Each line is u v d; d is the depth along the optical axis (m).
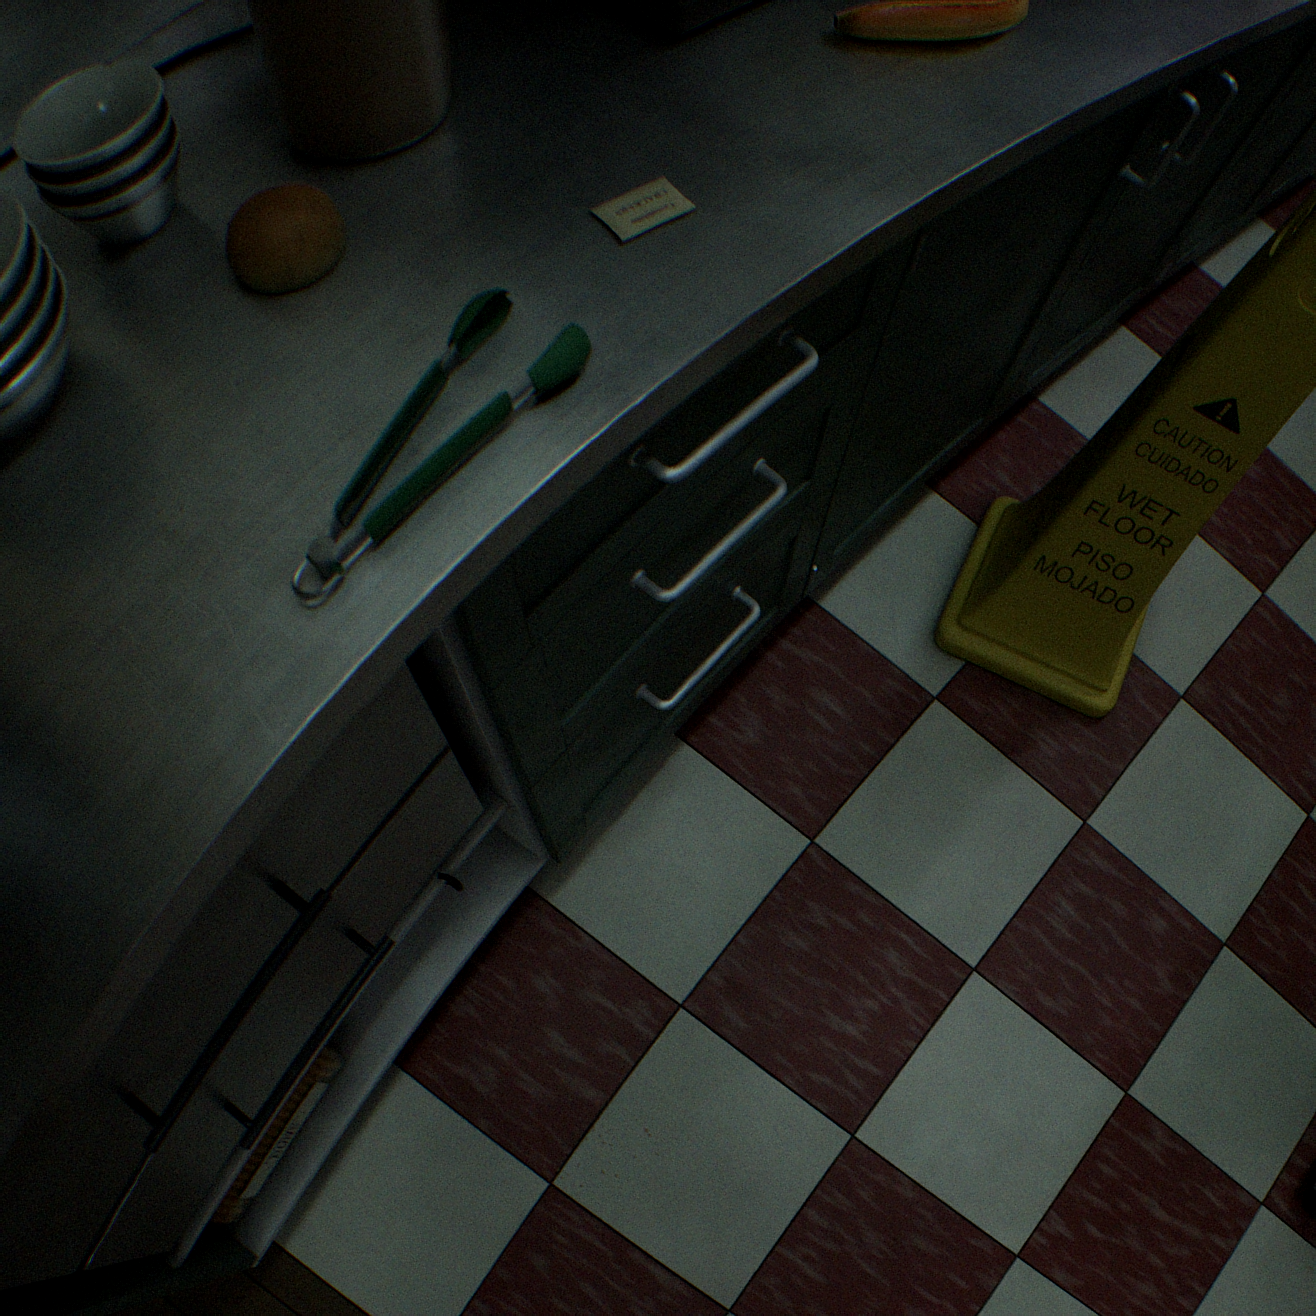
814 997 1.457
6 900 0.400
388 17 0.353
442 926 1.152
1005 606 1.436
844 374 0.807
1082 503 1.197
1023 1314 1.551
